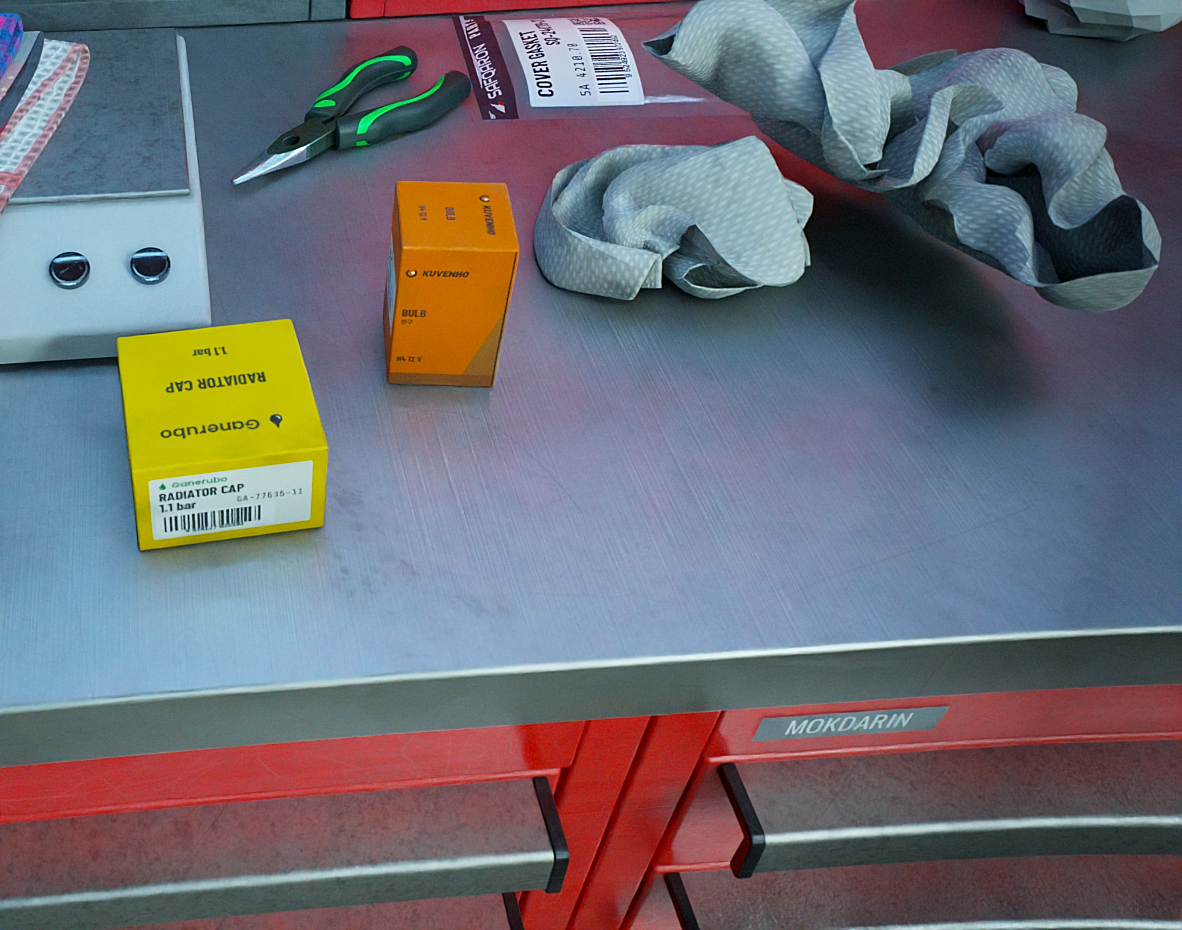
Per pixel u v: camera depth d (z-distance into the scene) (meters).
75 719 0.402
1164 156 0.630
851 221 0.591
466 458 0.476
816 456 0.477
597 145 0.643
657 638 0.415
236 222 0.594
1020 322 0.535
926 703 0.449
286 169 0.628
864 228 0.586
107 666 0.407
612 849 0.511
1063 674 0.434
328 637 0.415
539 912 0.547
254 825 0.451
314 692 0.404
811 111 0.516
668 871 0.530
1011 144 0.505
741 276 0.544
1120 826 0.456
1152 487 0.465
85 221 0.533
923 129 0.527
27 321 0.506
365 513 0.455
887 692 0.434
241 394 0.439
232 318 0.539
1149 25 0.697
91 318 0.507
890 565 0.438
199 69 0.707
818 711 0.447
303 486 0.431
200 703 0.403
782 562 0.438
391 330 0.491
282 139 0.625
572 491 0.463
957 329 0.532
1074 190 0.495
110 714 0.402
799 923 0.516
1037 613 0.423
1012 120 0.539
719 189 0.526
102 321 0.507
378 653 0.410
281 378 0.445
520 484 0.466
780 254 0.520
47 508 0.458
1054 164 0.487
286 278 0.561
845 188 0.611
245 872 0.438
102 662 0.408
